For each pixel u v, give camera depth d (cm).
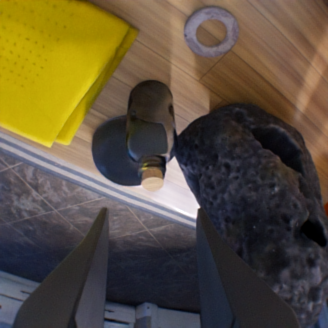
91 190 164.8
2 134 133.3
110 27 21.3
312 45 24.3
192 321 326.7
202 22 23.0
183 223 191.8
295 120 30.6
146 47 24.4
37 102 25.1
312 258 18.6
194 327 323.0
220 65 25.9
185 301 306.4
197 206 40.7
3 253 220.7
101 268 13.7
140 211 181.2
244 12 22.3
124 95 27.8
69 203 173.5
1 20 19.6
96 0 21.3
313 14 22.2
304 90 27.8
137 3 21.7
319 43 24.1
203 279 14.0
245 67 26.0
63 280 10.7
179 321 316.1
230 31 23.1
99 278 13.2
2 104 24.9
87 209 178.2
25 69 22.8
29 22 20.0
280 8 22.0
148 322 292.1
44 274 248.6
